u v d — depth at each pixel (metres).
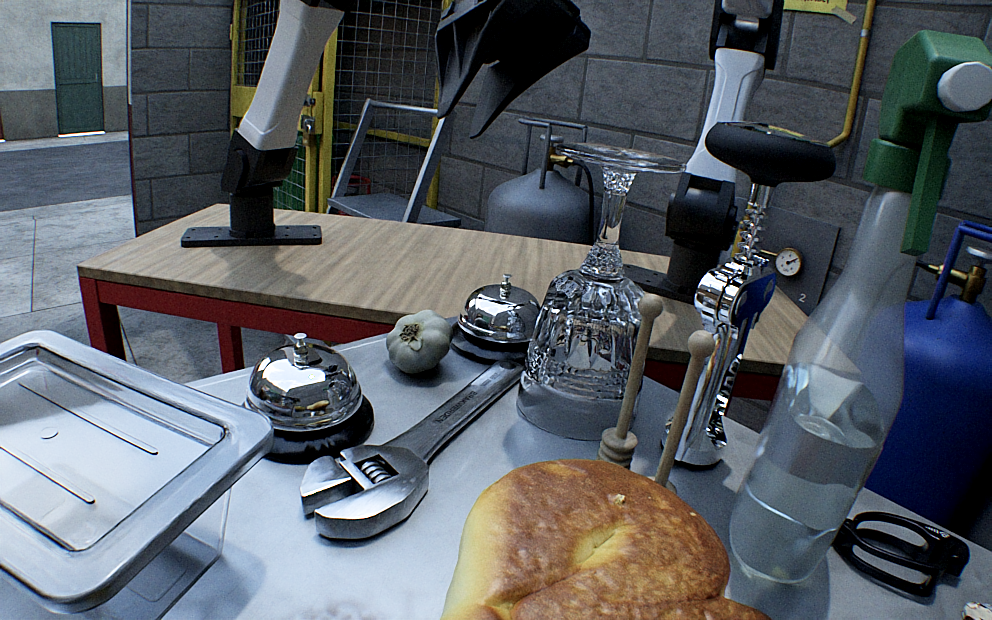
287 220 0.862
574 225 1.407
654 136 1.441
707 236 0.644
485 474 0.302
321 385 0.296
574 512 0.199
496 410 0.363
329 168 1.834
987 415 0.711
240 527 0.241
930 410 0.755
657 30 1.354
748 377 0.560
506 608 0.163
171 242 0.714
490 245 0.833
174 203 2.428
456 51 0.419
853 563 0.245
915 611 0.214
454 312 0.587
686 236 0.680
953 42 0.150
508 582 0.168
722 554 0.196
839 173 1.098
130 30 2.004
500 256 0.786
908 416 0.785
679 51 1.324
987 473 0.873
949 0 0.846
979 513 0.787
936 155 0.154
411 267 0.706
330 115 1.763
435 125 2.067
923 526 0.244
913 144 0.179
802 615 0.216
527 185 1.436
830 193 1.124
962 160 0.896
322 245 0.757
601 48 1.498
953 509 0.791
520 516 0.192
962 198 0.910
